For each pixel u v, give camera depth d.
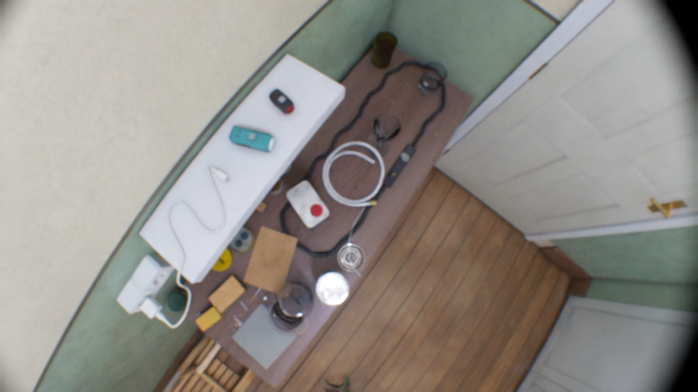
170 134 0.428
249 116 0.541
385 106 0.938
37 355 0.374
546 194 1.216
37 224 0.278
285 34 0.522
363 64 0.971
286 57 0.568
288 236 0.838
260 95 0.550
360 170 0.894
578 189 1.025
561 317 1.533
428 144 0.913
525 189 1.304
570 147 0.889
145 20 0.263
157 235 0.495
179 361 1.426
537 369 1.441
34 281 0.310
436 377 1.523
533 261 1.656
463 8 0.741
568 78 0.687
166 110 0.387
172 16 0.290
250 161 0.523
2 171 0.206
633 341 0.973
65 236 0.333
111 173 0.359
